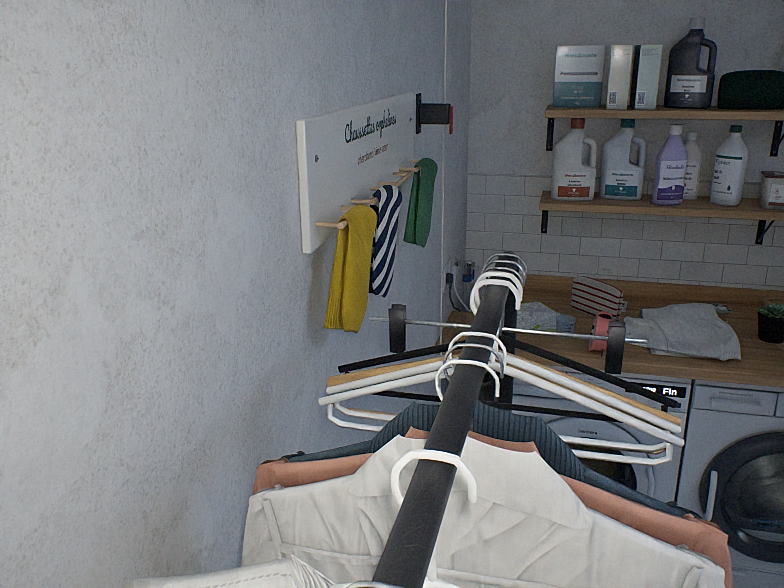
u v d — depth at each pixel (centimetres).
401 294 176.1
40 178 53.1
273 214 95.7
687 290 264.4
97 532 63.0
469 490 41.9
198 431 79.8
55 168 54.6
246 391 91.4
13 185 50.6
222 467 86.3
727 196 236.2
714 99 243.0
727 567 60.4
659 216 259.8
